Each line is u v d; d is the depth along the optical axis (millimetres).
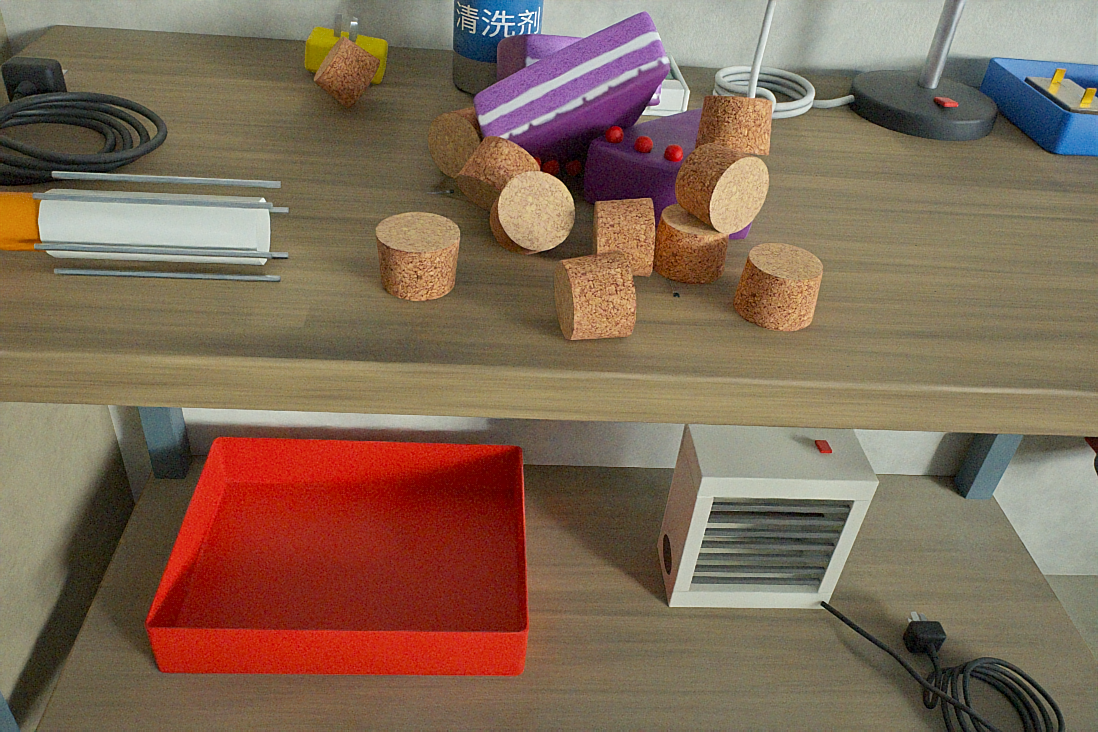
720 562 1113
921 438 1280
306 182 647
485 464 1198
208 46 866
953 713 1000
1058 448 1306
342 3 887
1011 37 939
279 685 960
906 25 926
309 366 476
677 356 508
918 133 824
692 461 999
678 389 497
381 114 762
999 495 1360
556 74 611
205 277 530
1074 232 686
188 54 844
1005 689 1023
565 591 1094
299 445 1163
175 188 623
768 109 583
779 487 972
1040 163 797
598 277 484
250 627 1012
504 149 590
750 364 507
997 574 1175
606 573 1123
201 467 1213
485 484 1221
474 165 590
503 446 1181
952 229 672
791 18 916
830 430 1040
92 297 507
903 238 653
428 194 644
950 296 589
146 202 499
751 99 574
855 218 673
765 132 585
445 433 1232
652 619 1071
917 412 515
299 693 954
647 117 808
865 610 1108
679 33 920
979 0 914
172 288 521
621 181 622
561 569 1122
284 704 942
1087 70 930
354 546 1120
